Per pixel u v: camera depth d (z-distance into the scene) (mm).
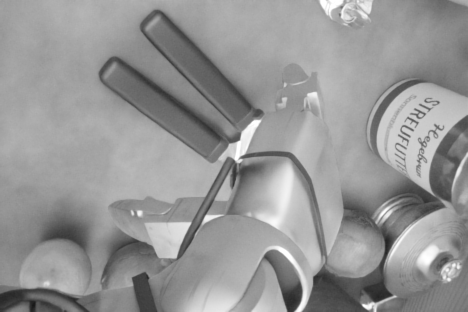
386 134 452
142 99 359
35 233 396
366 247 459
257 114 398
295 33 406
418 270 497
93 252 426
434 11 452
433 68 483
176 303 169
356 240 459
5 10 316
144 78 357
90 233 416
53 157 373
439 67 486
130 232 280
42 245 364
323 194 239
